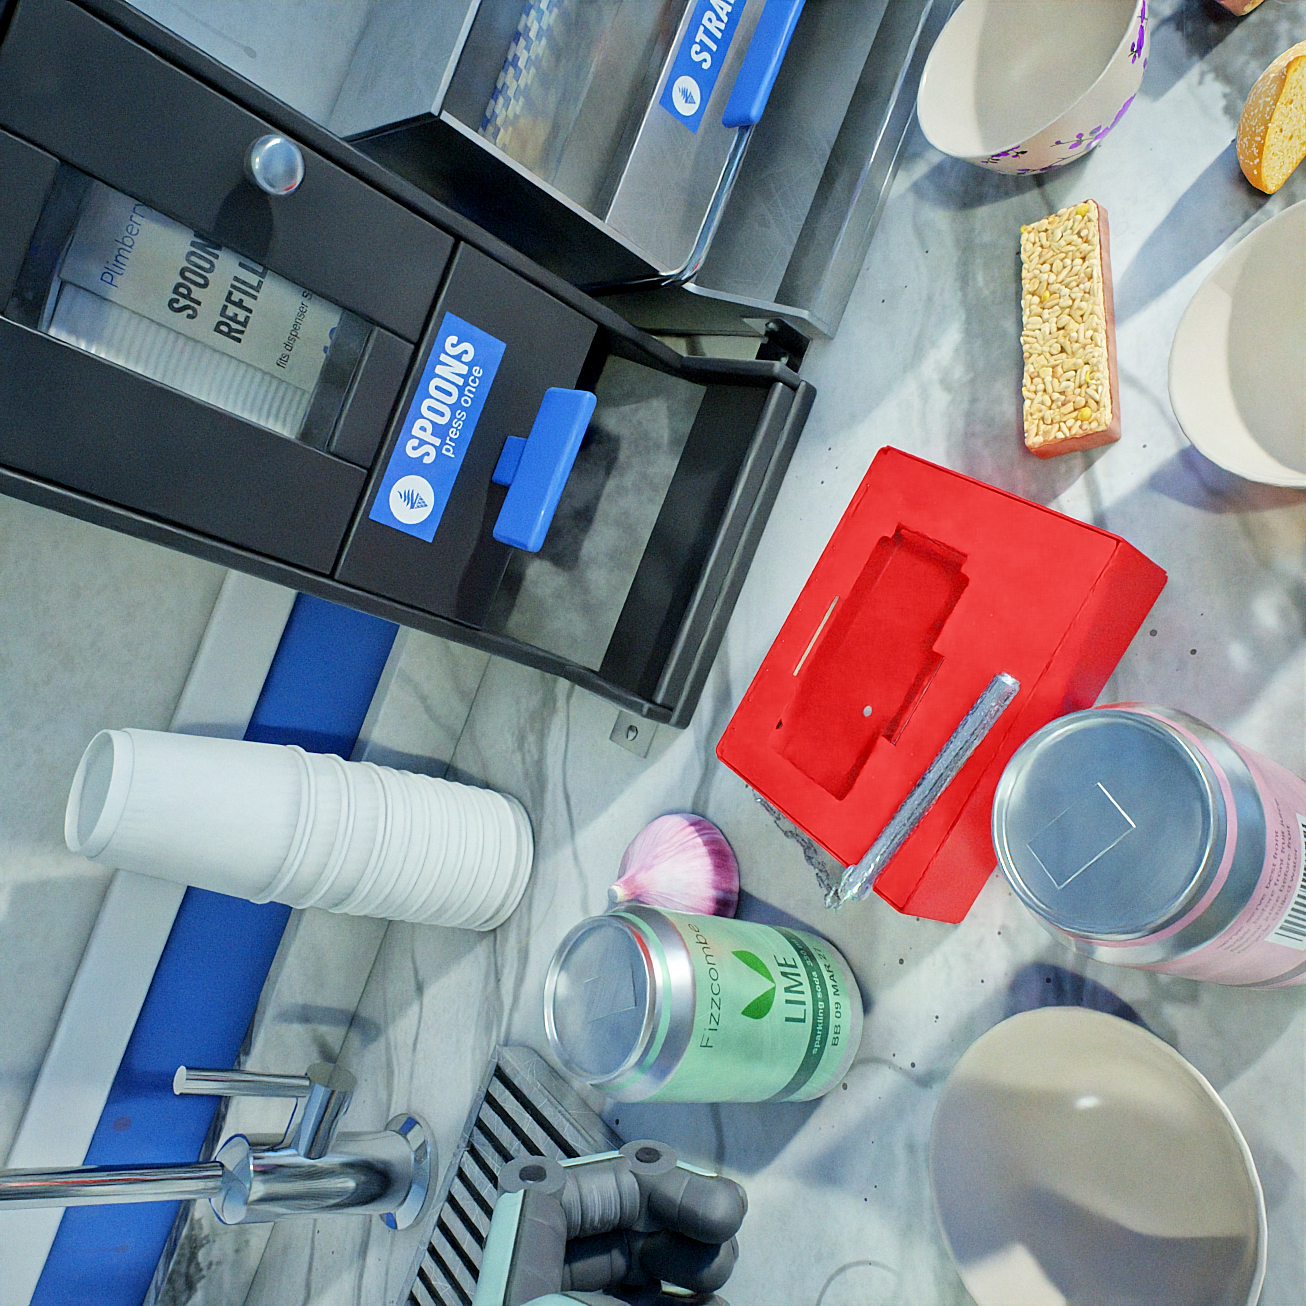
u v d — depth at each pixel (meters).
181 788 0.490
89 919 0.605
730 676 0.538
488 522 0.535
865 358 0.529
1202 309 0.360
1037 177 0.482
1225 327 0.364
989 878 0.410
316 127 0.443
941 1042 0.407
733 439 0.562
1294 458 0.357
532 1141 0.522
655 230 0.540
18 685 0.555
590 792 0.591
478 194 0.538
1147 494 0.406
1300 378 0.367
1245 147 0.394
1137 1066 0.340
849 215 0.535
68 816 0.507
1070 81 0.473
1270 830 0.252
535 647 0.588
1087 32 0.468
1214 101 0.429
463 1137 0.553
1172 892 0.249
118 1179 0.509
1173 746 0.258
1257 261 0.354
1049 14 0.472
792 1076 0.399
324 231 0.455
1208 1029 0.343
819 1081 0.412
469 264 0.496
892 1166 0.408
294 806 0.520
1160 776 0.258
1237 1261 0.307
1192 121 0.434
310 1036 0.685
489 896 0.598
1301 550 0.361
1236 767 0.256
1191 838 0.249
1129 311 0.431
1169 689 0.380
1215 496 0.387
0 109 0.379
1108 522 0.414
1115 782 0.265
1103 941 0.260
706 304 0.571
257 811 0.509
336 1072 0.578
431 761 0.690
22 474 0.411
